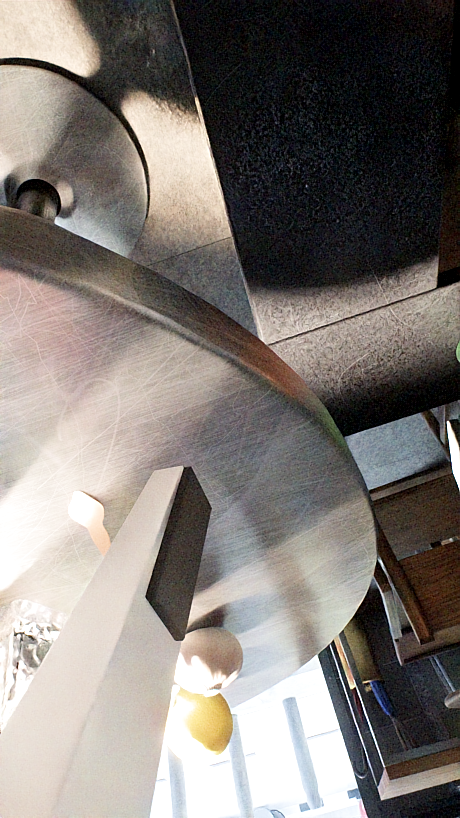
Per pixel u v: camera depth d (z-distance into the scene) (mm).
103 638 71
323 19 585
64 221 1085
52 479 234
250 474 260
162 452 235
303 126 661
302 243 779
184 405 216
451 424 87
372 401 1069
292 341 912
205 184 1128
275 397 223
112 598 77
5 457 218
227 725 439
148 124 1024
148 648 77
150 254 1218
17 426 207
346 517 309
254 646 433
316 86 632
